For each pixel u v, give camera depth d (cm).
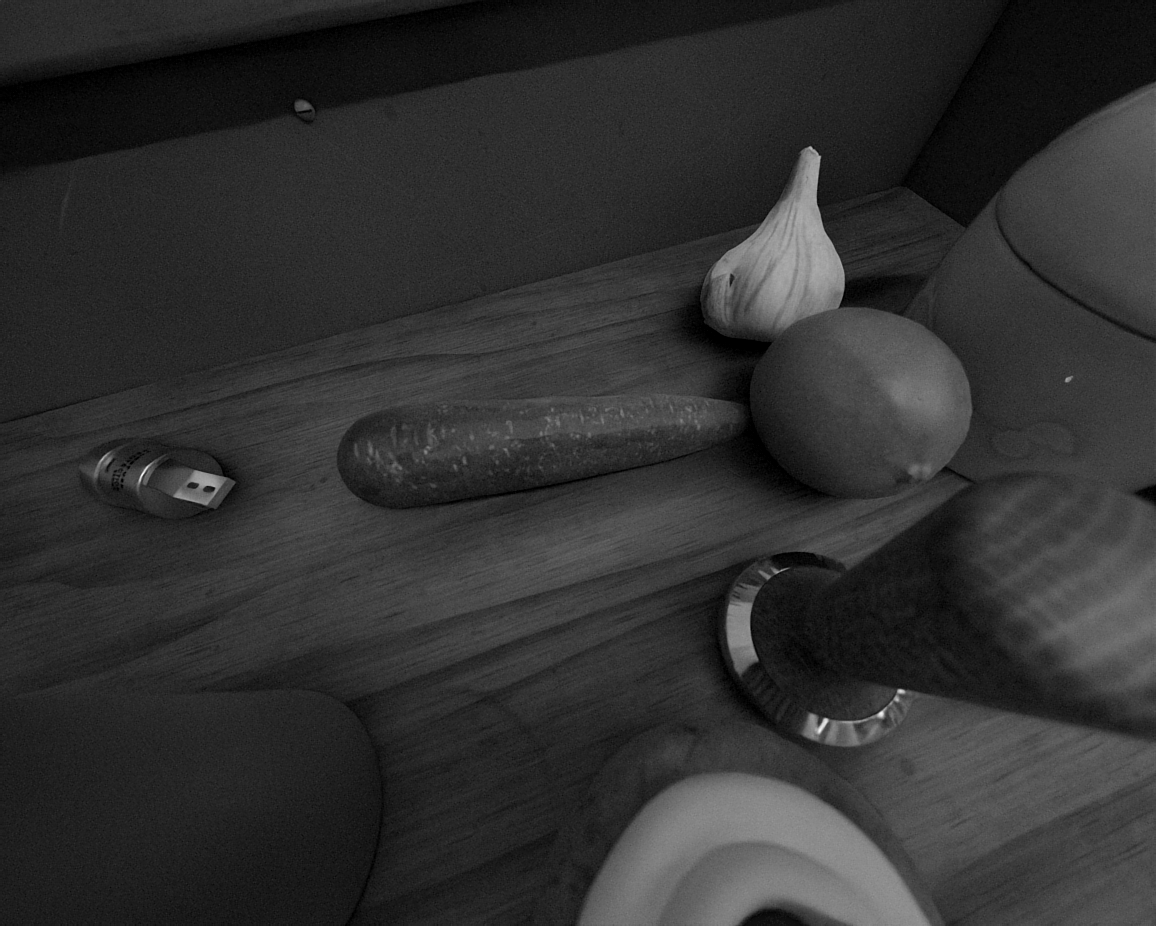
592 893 6.4
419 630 14.0
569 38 15.2
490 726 12.5
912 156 24.6
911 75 20.5
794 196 16.1
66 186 14.2
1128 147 9.8
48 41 10.9
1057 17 18.0
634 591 14.2
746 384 18.5
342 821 9.8
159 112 13.5
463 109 16.0
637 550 15.0
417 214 18.5
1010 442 13.5
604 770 8.4
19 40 10.7
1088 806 10.8
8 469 18.5
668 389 18.6
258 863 7.5
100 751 6.3
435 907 10.6
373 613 14.4
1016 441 13.3
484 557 15.2
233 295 18.9
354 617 14.3
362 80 14.4
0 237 14.8
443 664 13.4
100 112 13.1
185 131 14.0
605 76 16.5
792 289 15.5
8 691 13.8
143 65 12.6
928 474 11.4
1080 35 17.5
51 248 15.5
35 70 11.2
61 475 18.2
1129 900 9.9
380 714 12.8
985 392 13.2
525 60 15.4
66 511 17.2
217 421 19.2
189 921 6.2
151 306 18.2
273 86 13.8
